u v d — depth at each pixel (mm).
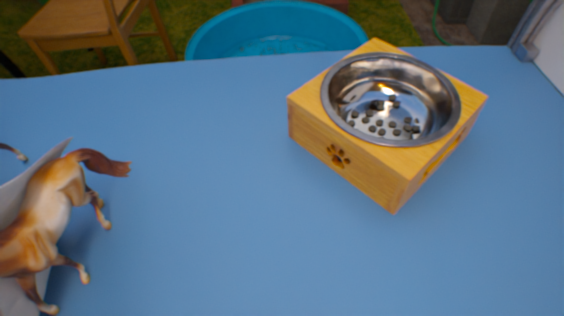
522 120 537
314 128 455
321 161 495
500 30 1831
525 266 391
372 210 444
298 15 1860
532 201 445
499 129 525
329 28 1814
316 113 438
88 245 422
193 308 375
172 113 563
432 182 468
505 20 1780
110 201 462
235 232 430
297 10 1844
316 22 1845
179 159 503
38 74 1849
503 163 485
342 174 472
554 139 511
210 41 1744
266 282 391
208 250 416
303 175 480
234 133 532
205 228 434
